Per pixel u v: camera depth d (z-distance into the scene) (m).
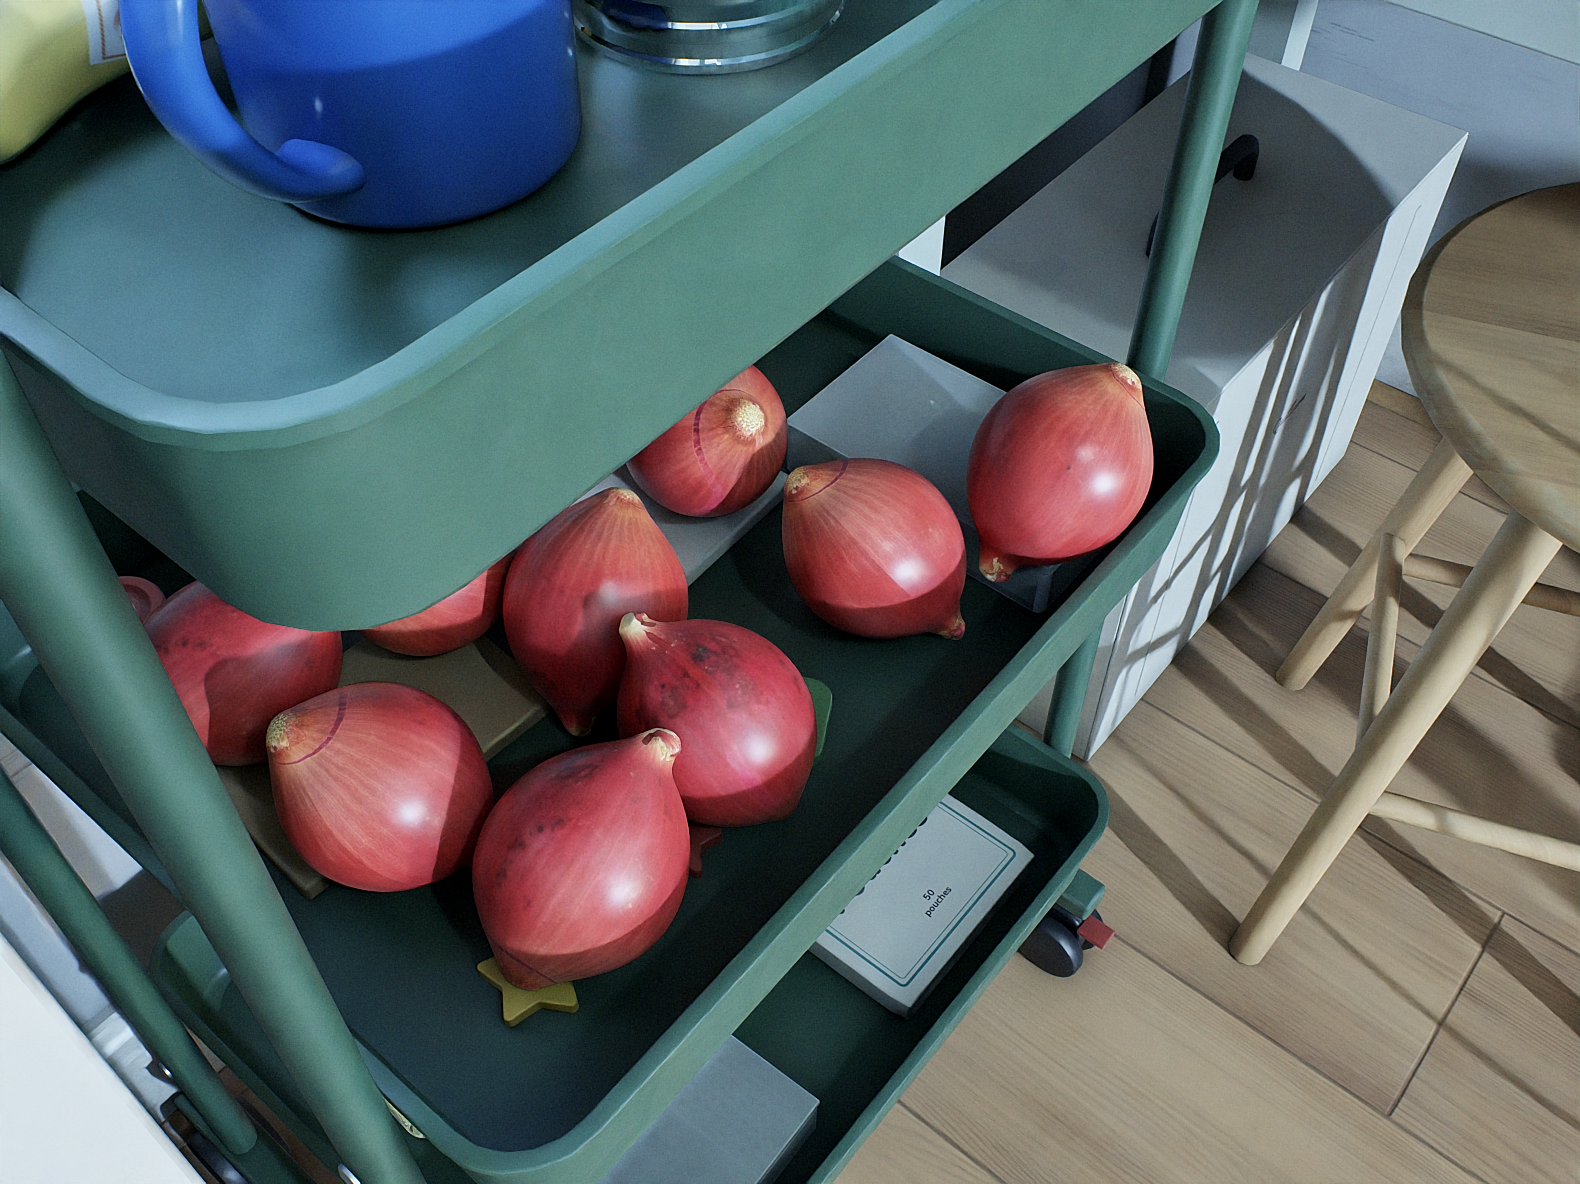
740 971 0.454
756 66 0.373
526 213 0.333
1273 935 0.973
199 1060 0.752
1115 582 0.596
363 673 0.590
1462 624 0.773
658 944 0.521
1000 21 0.302
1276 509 1.205
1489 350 0.724
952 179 0.324
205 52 0.380
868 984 0.798
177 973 0.779
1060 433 0.549
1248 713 1.138
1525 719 1.134
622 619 0.521
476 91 0.306
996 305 0.669
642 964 0.516
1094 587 0.557
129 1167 0.274
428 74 0.299
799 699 0.521
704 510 0.613
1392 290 1.143
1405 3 0.576
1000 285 0.964
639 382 0.268
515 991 0.503
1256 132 1.084
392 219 0.322
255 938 0.325
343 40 0.290
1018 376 0.678
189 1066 0.745
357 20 0.287
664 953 0.519
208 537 0.235
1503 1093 0.940
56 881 0.609
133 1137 0.270
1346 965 0.999
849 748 0.577
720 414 0.587
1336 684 1.157
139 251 0.324
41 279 0.318
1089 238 0.998
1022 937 0.812
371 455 0.221
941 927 0.814
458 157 0.315
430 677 0.589
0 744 0.696
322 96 0.300
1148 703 1.145
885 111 0.285
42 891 0.610
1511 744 1.119
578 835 0.465
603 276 0.241
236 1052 0.786
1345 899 1.032
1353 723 1.132
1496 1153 0.915
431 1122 0.423
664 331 0.265
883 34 0.386
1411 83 1.208
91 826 0.769
